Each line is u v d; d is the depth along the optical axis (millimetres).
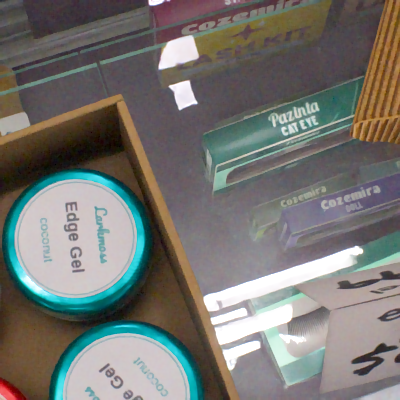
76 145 356
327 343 316
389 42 365
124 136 347
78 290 329
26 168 358
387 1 374
